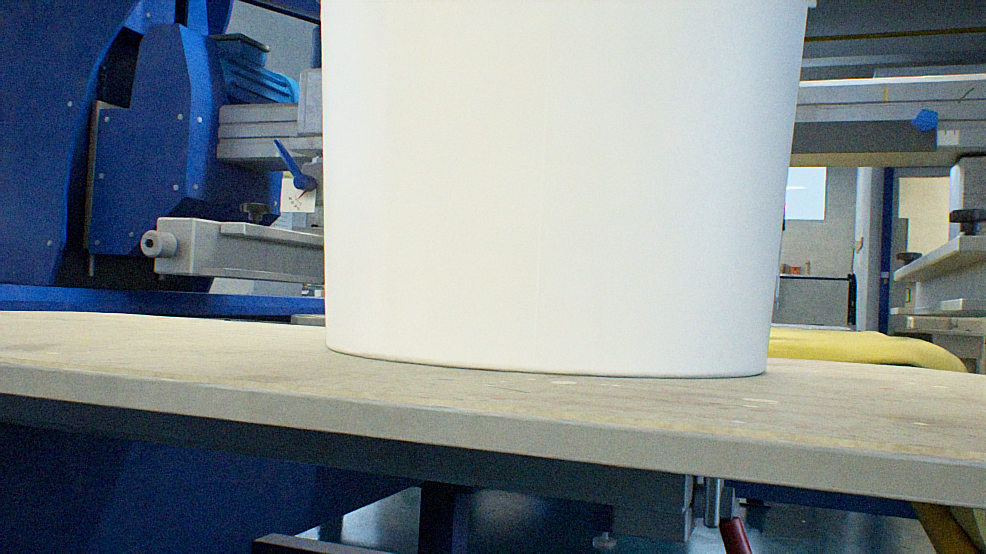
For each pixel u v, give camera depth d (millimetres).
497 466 416
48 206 1420
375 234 419
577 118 381
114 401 309
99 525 777
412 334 405
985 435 249
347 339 441
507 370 389
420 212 401
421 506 1748
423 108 399
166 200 1406
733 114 405
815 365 582
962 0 8060
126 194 1437
